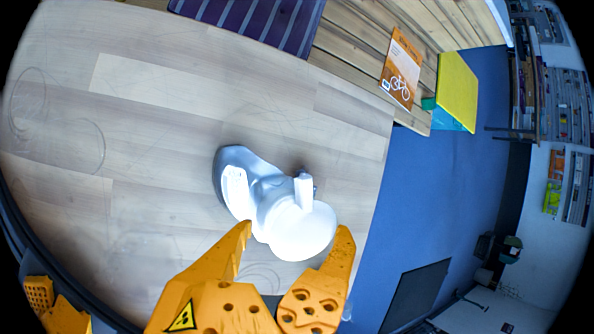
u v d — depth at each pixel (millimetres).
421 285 2086
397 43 783
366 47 713
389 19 758
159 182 223
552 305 1790
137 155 209
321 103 310
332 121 322
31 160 142
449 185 2048
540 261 2500
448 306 2726
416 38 851
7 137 113
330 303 68
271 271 304
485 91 2445
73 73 160
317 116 309
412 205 1725
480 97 2340
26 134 134
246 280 287
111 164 195
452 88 1062
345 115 332
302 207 114
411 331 2172
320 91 307
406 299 1970
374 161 374
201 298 65
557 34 2186
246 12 466
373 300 1675
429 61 912
